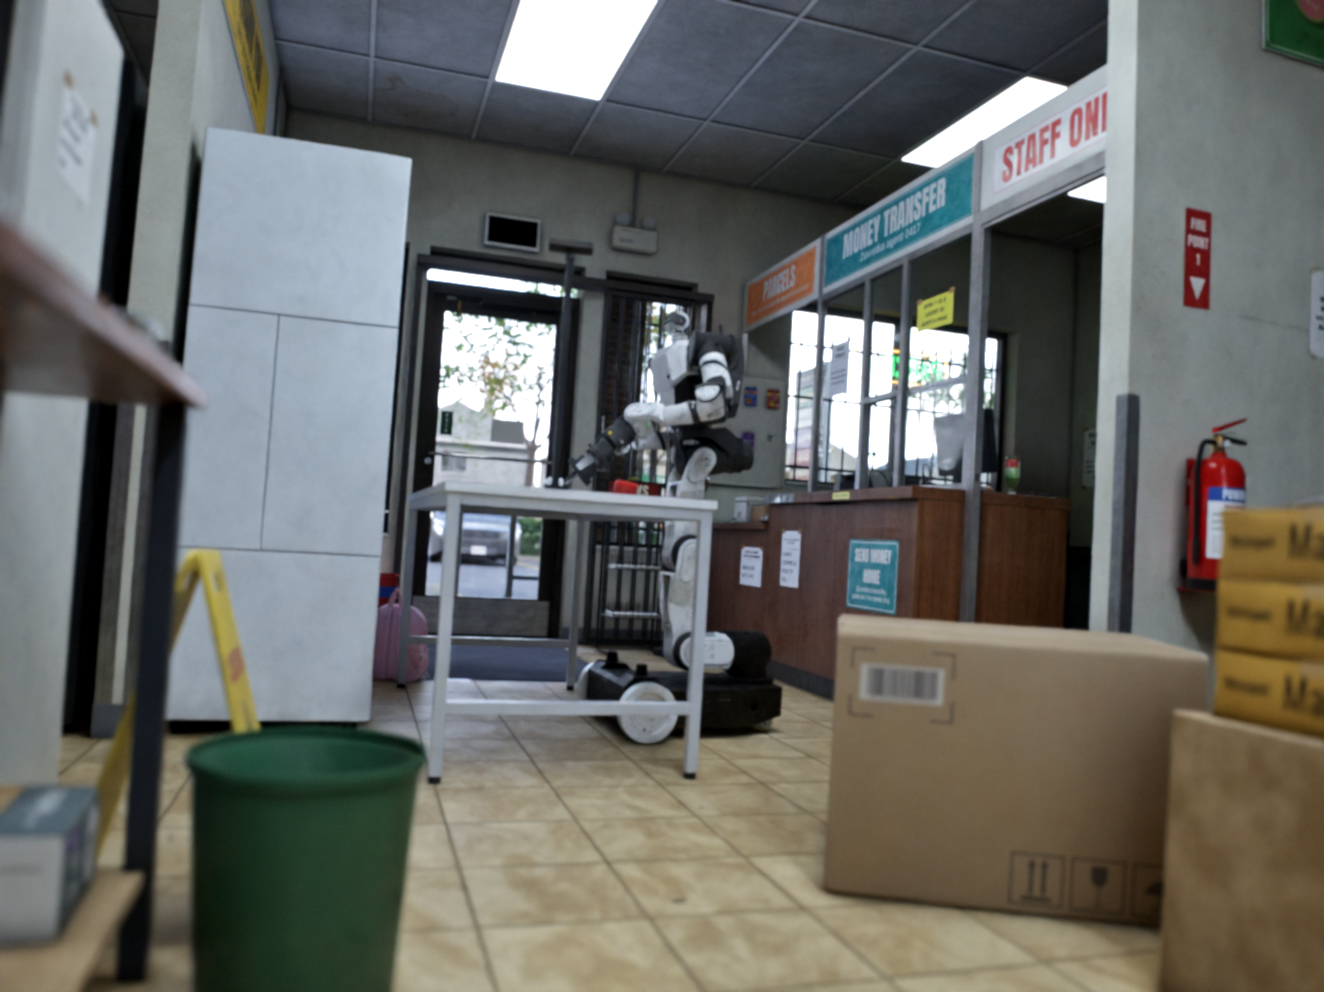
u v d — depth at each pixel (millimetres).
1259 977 1375
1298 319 3050
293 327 3033
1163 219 2893
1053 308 7255
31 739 1613
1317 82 3109
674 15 4430
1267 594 1445
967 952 1669
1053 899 1850
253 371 2994
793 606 4892
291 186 3041
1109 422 2896
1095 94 3372
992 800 1879
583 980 1483
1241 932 1410
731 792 2678
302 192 3051
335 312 3072
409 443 5656
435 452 5979
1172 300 2895
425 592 6003
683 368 3481
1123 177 2904
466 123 5760
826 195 6599
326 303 3065
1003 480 7205
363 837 1239
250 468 2985
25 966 1062
